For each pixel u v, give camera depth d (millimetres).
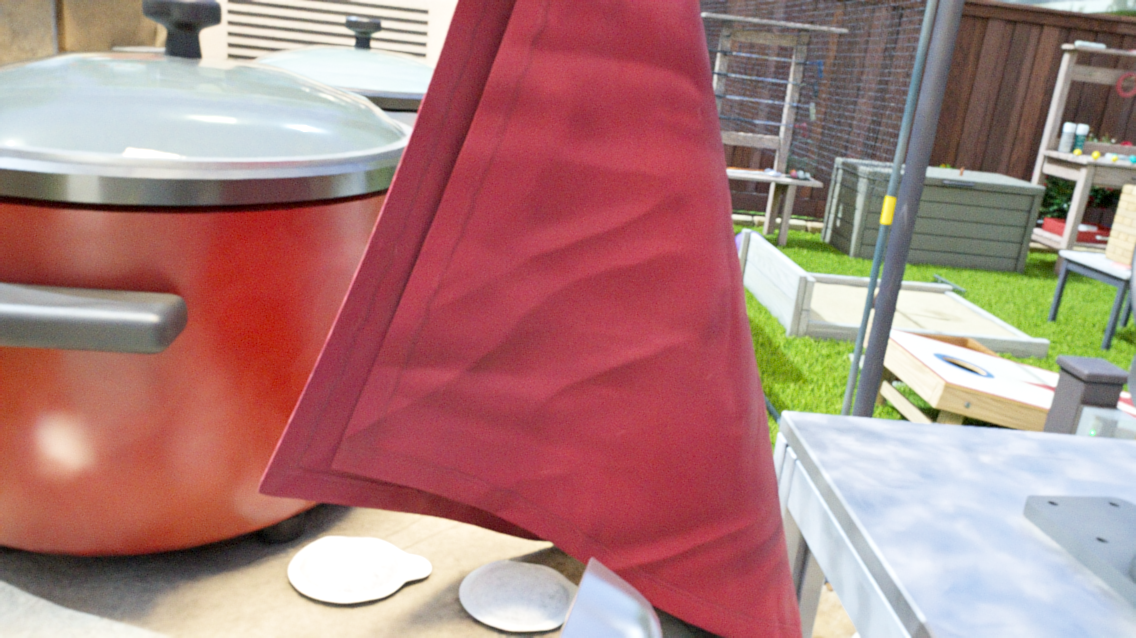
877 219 5962
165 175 337
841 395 3461
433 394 347
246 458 391
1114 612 435
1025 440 639
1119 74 6393
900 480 552
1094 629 419
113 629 364
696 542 376
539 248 342
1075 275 6366
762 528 388
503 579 409
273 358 387
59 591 383
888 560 459
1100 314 5232
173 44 465
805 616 648
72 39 1050
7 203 329
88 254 337
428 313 337
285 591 400
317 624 381
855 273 5522
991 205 5992
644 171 336
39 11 986
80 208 333
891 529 491
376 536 451
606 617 280
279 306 382
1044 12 7190
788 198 6086
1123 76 6337
